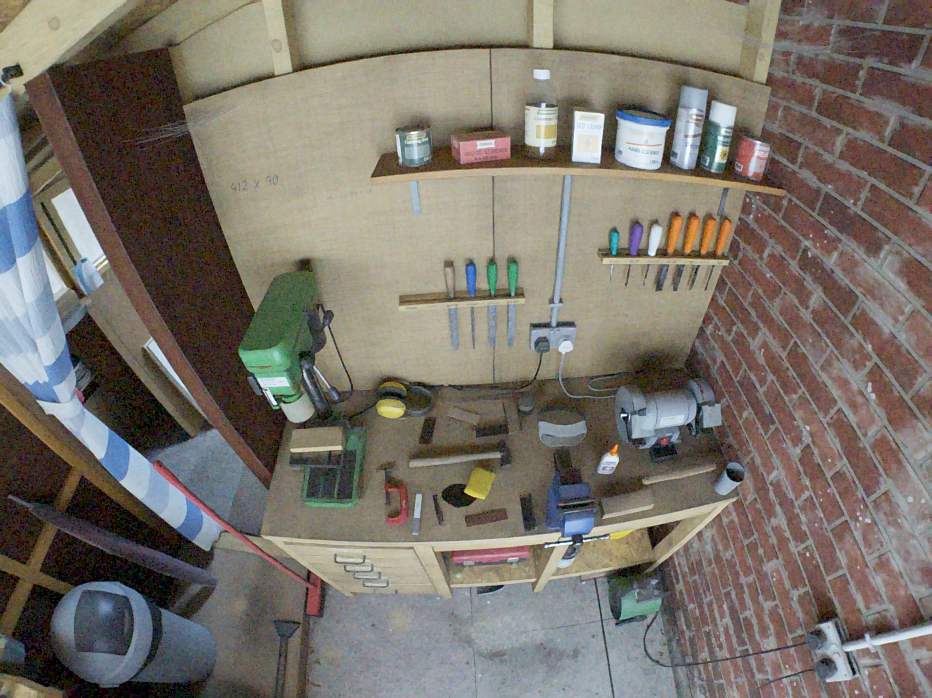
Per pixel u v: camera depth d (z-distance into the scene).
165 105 0.650
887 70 0.403
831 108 0.563
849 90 0.500
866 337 0.585
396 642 1.519
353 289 1.154
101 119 0.475
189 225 0.817
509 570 1.596
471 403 1.406
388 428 1.340
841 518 0.628
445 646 1.507
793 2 0.549
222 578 1.599
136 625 0.903
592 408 1.364
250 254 1.038
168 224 0.732
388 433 1.325
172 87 0.660
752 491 0.999
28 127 0.675
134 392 2.357
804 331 0.788
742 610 0.944
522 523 1.083
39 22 0.297
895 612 0.429
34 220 0.517
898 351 0.501
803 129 0.665
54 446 1.017
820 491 0.708
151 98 0.599
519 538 1.063
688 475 1.106
